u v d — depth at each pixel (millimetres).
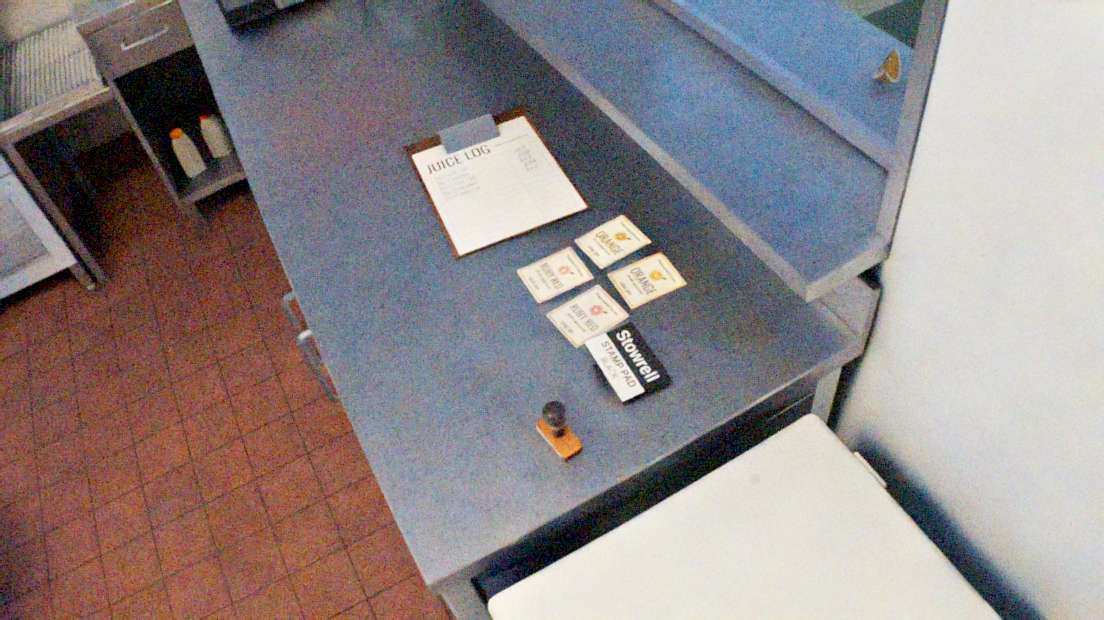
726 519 952
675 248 1213
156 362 2358
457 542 940
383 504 1966
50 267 2474
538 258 1231
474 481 992
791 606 872
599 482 972
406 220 1322
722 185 1043
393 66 1644
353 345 1158
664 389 1050
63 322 2524
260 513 1981
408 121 1506
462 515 963
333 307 1212
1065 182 678
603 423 1027
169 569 1897
